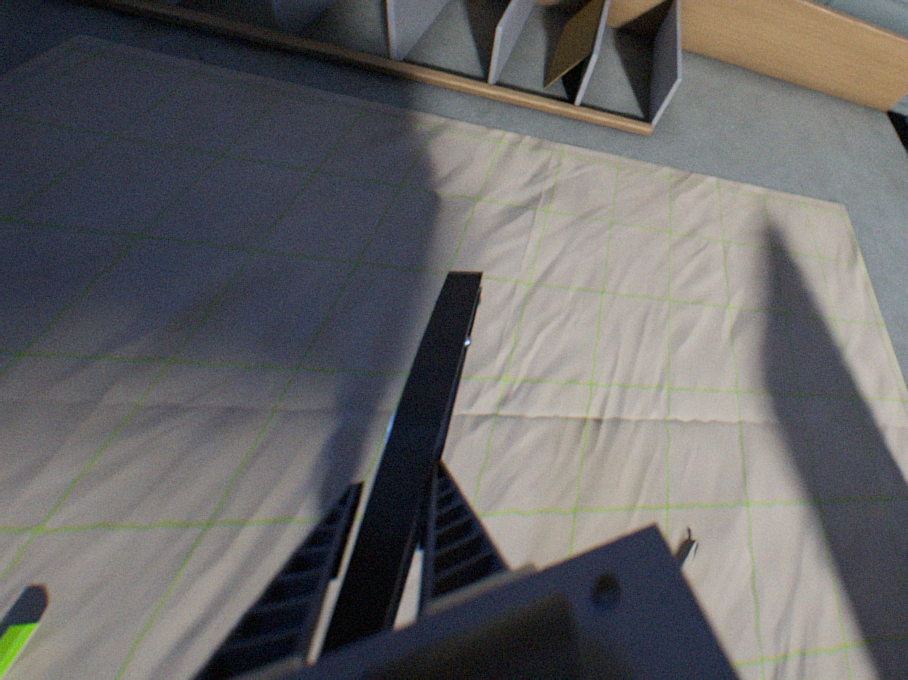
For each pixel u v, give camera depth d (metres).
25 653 0.171
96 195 0.276
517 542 0.243
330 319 0.279
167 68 0.347
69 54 0.326
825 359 0.397
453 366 0.183
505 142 0.424
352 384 0.261
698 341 0.362
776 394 0.357
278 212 0.308
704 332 0.370
